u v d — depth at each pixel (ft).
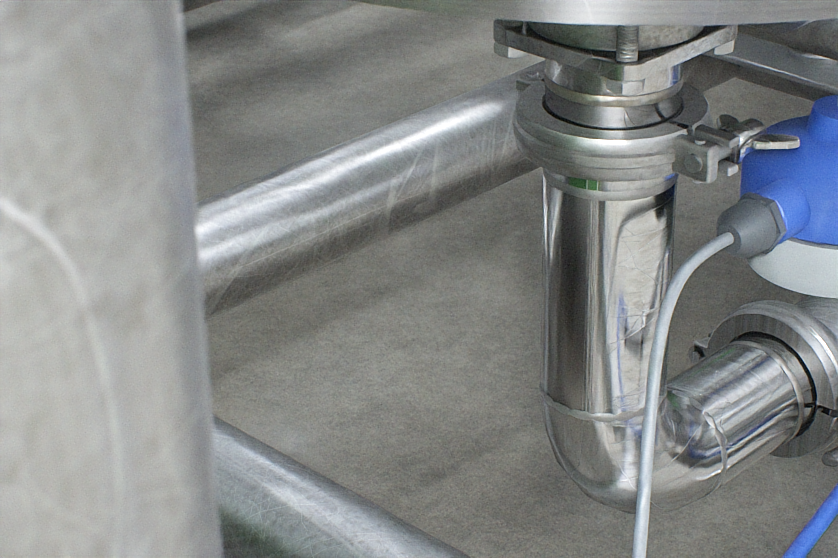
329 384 5.210
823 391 2.937
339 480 4.797
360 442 4.951
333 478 4.805
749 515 4.640
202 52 7.433
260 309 5.591
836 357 2.931
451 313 5.554
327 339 5.429
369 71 7.235
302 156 6.550
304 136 6.701
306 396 5.156
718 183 6.315
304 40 7.534
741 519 4.625
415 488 4.761
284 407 5.108
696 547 4.527
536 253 5.885
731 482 4.766
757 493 4.722
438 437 4.967
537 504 4.693
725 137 2.382
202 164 6.502
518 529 4.601
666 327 2.367
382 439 4.962
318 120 6.825
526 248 5.915
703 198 6.215
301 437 4.975
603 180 2.396
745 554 4.500
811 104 6.896
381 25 7.672
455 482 4.782
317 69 7.260
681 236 5.974
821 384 2.935
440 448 4.921
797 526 4.597
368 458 4.884
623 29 2.286
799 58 4.935
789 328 2.942
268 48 7.462
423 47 7.450
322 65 7.296
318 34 7.591
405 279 5.745
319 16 7.774
